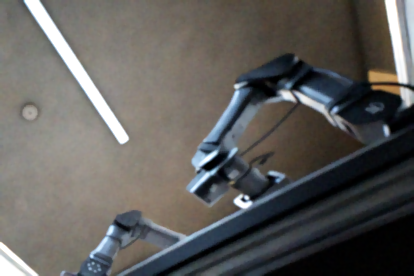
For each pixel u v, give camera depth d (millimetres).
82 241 2690
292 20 1769
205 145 777
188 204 2471
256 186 677
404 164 378
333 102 566
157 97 2002
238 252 446
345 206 397
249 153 2222
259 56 1869
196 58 1873
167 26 1779
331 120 588
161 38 1813
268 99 764
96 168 2293
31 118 2041
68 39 1815
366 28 1743
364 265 480
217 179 693
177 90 1977
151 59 1875
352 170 402
